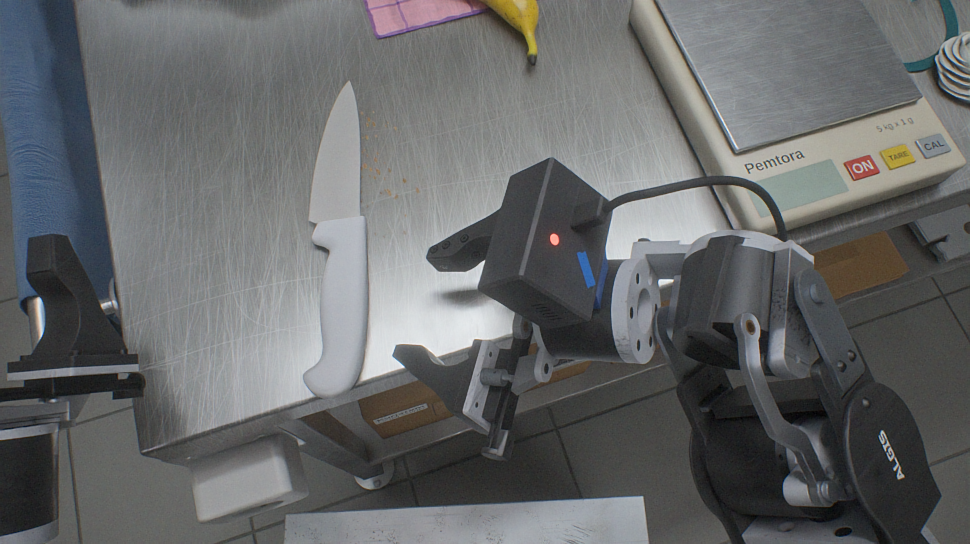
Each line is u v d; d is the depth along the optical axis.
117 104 0.541
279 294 0.489
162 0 0.579
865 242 1.233
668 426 1.356
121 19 0.571
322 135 0.537
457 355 0.479
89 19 0.570
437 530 0.833
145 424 0.453
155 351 0.471
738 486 0.339
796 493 0.305
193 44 0.564
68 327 0.364
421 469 1.310
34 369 0.351
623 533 0.839
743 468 0.335
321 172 0.519
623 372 1.148
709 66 0.521
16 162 0.529
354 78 0.557
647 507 1.299
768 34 0.534
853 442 0.291
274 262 0.497
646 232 0.516
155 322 0.478
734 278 0.318
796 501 0.306
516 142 0.541
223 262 0.496
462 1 0.588
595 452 1.333
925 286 1.483
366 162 0.530
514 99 0.555
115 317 0.569
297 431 0.680
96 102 0.541
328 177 0.517
